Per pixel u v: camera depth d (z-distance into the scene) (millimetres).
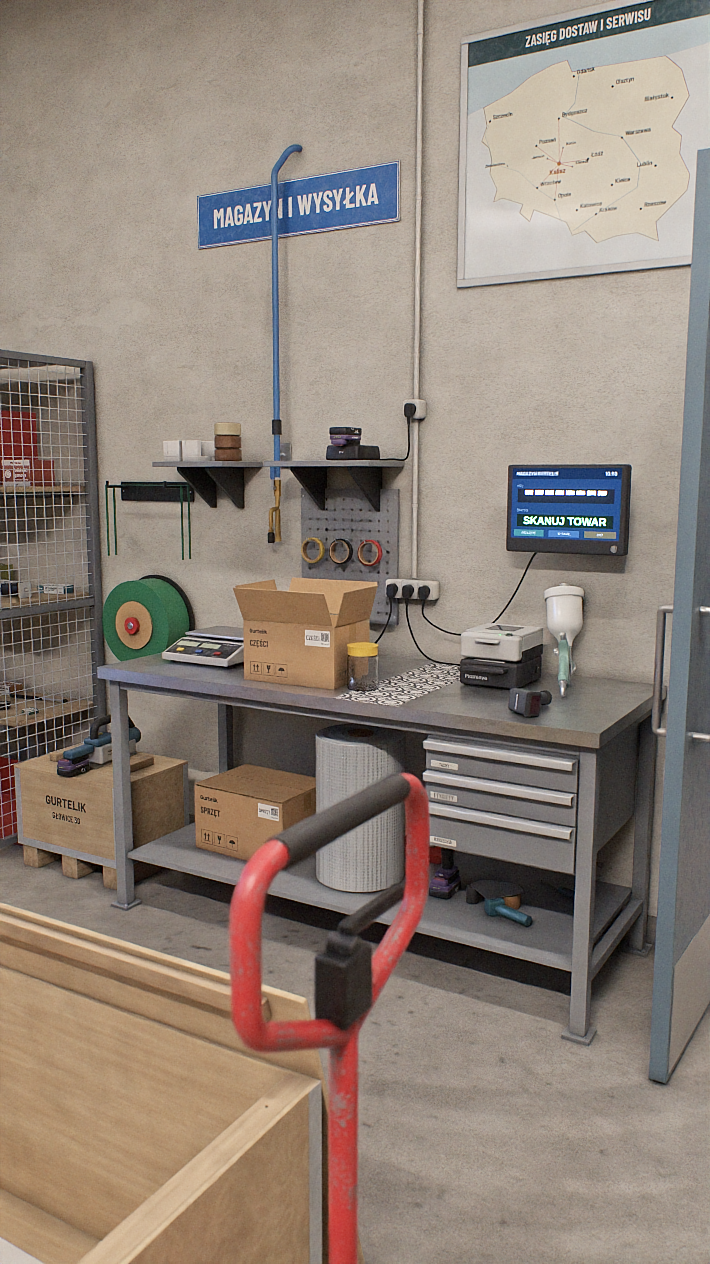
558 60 3171
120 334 4239
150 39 3958
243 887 893
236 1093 1703
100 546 4461
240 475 3988
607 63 3098
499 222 3338
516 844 2841
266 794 3546
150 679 3424
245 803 3554
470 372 3468
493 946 2945
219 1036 1710
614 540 3152
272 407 3900
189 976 1662
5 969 1976
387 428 3659
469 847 2918
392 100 3478
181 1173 1400
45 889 3852
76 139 4217
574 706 2953
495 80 3281
